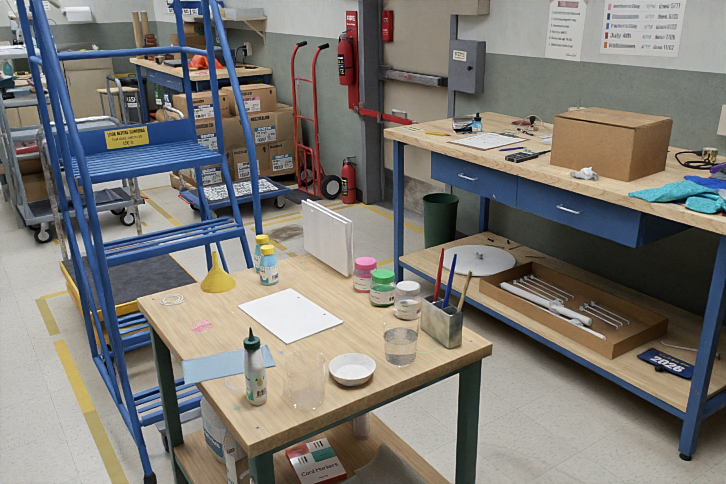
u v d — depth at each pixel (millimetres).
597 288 2917
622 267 3123
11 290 3665
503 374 2764
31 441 2427
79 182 2145
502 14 3398
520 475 2198
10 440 2436
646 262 3005
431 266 3356
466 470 1475
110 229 4571
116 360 2143
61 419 2546
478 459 2275
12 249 4253
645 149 2297
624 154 2275
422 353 1331
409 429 2435
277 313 1499
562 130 2461
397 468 1583
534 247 3581
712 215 1954
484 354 1359
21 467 2297
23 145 4592
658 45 2722
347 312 1507
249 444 1079
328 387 1225
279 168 5410
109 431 2468
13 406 2635
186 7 6593
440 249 3570
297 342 1384
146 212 4907
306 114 5465
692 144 2695
